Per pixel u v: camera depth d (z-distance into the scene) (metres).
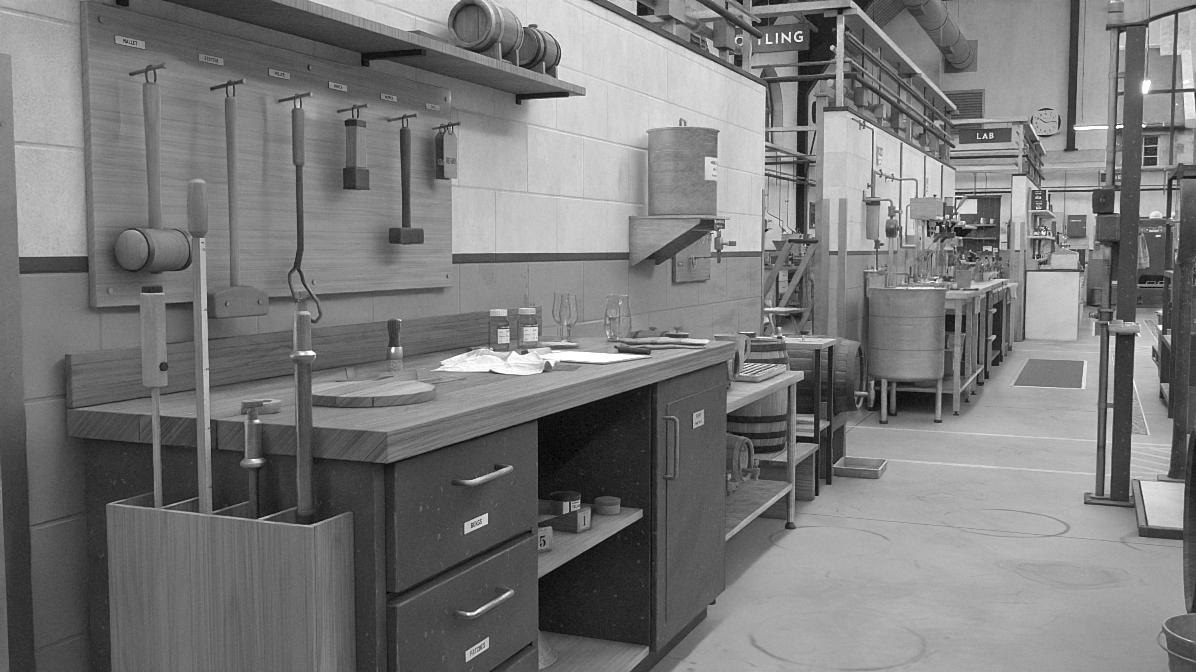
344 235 2.856
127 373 2.216
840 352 5.942
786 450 5.247
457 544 2.098
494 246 3.617
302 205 2.610
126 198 2.211
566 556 2.633
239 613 1.861
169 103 2.306
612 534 2.885
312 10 2.430
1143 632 3.546
